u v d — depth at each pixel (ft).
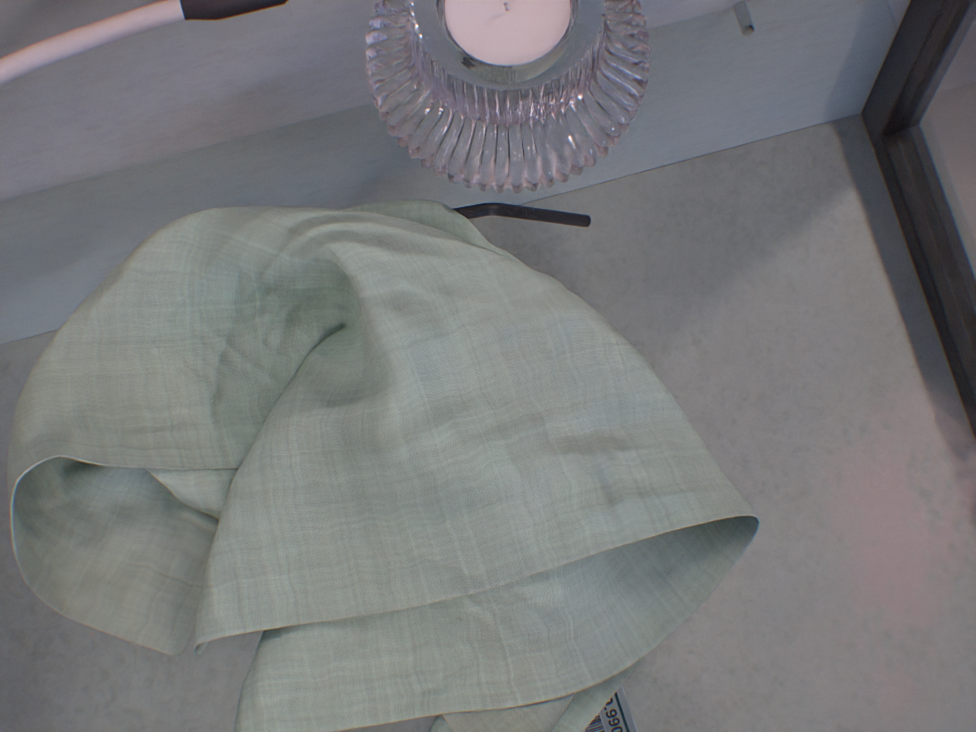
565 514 1.860
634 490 1.890
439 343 1.885
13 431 1.934
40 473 1.975
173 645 1.933
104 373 1.973
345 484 1.890
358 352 1.937
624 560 1.935
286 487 1.906
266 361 2.006
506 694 1.889
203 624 1.900
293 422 1.910
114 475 1.946
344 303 1.983
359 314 1.967
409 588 1.893
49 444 1.891
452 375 1.885
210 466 1.945
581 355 1.917
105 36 2.081
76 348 1.967
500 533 1.858
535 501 1.855
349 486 1.888
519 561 1.861
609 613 1.915
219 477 1.945
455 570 1.877
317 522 1.902
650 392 1.939
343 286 1.945
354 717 1.901
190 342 2.001
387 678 1.911
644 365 1.942
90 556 1.960
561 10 1.950
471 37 1.944
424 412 1.857
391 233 1.926
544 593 1.873
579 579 1.883
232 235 1.944
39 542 1.953
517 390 1.897
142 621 1.940
